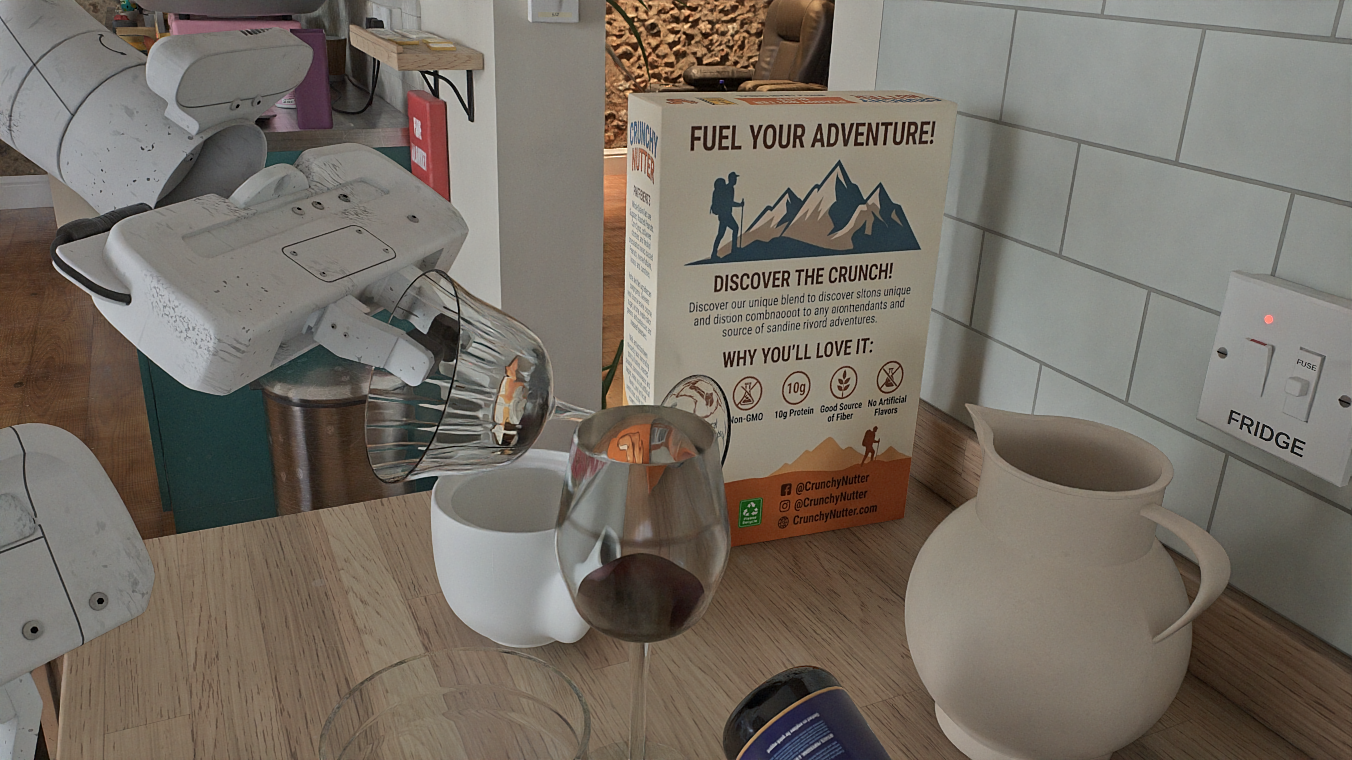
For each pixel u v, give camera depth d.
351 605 0.676
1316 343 0.531
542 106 1.882
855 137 0.675
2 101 0.471
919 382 0.764
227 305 0.410
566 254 2.001
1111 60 0.652
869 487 0.783
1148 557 0.521
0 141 5.084
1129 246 0.658
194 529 2.423
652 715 0.592
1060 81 0.690
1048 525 0.507
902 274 0.725
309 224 0.488
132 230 0.417
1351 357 0.516
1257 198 0.577
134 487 2.688
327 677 0.611
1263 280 0.557
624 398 0.750
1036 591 0.508
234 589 0.688
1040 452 0.577
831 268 0.703
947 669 0.534
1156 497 0.506
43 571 0.343
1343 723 0.559
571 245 1.999
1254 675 0.603
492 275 2.006
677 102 0.642
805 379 0.728
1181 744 0.586
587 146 1.944
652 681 0.619
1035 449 0.576
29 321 3.751
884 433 0.769
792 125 0.656
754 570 0.732
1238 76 0.578
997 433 0.577
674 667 0.631
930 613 0.543
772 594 0.706
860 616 0.687
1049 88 0.699
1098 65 0.661
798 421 0.739
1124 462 0.557
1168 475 0.514
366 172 0.555
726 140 0.645
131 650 0.626
